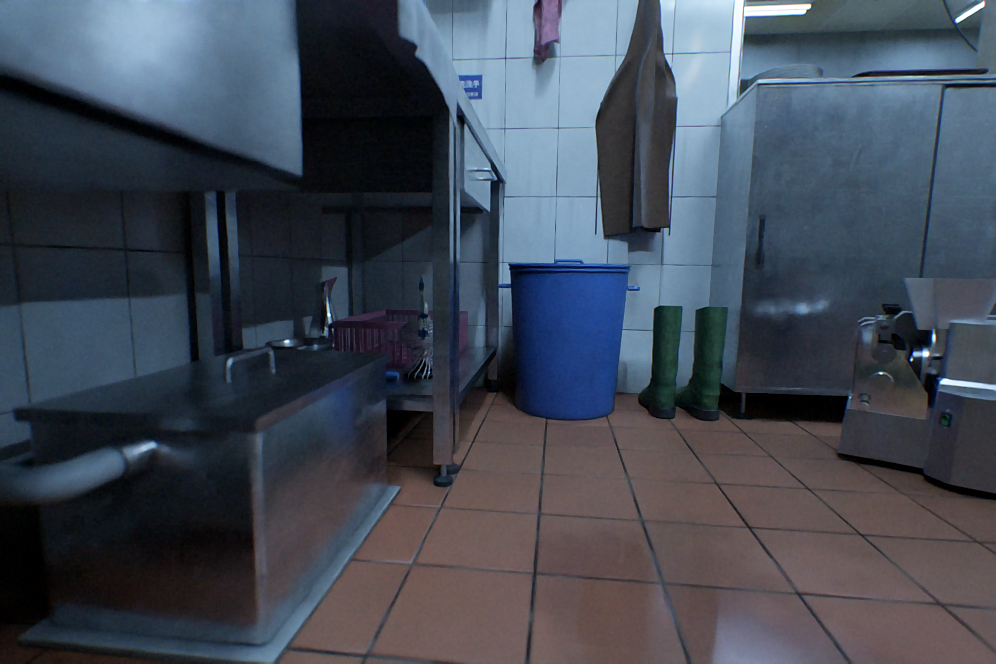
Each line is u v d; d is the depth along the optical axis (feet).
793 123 4.973
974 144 4.884
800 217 5.074
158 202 3.431
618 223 6.294
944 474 3.740
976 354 3.697
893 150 4.911
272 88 1.520
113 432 1.994
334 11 2.351
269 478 2.035
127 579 2.073
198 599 2.050
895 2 15.475
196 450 1.966
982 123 4.854
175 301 3.609
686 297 6.368
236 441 1.943
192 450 1.968
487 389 6.574
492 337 6.444
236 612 2.039
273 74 1.523
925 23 16.735
